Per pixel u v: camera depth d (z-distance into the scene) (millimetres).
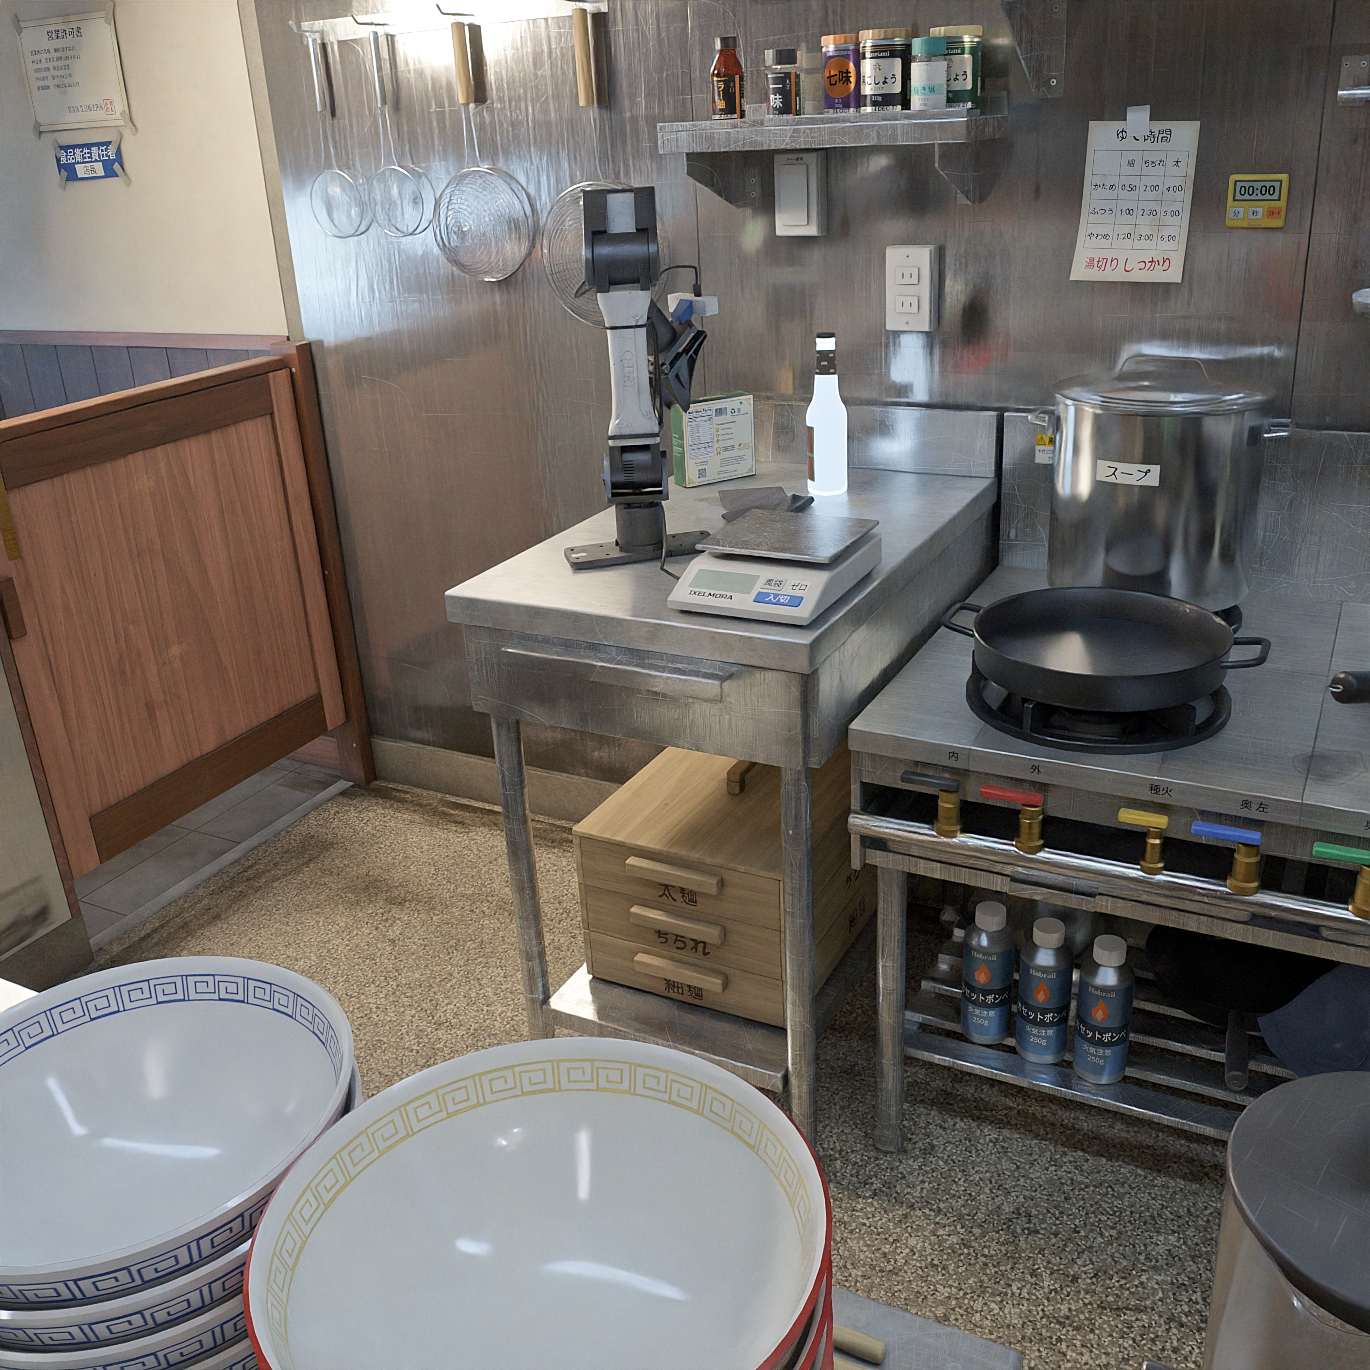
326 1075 624
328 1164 511
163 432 2372
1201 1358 1511
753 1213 513
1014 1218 1724
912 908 2411
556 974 2281
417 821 2814
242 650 2629
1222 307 1843
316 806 2897
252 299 2662
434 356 2504
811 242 2084
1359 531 1837
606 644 1606
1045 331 1968
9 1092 629
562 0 2121
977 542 2019
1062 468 1762
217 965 668
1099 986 1676
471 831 2762
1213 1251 1654
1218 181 1786
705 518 1926
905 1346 621
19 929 2242
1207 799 1407
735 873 1771
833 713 1567
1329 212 1738
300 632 2766
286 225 2557
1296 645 1740
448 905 2502
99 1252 586
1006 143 1895
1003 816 1718
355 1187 519
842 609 1547
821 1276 437
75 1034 655
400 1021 2181
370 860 2672
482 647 1698
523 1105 560
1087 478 1717
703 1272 518
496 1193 549
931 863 1634
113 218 2758
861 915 2033
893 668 1743
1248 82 1726
